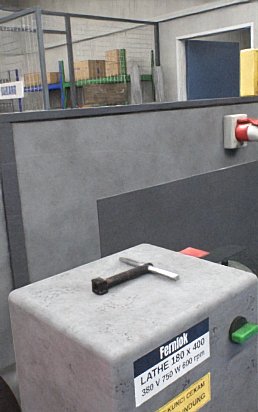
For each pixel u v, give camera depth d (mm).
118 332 487
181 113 1380
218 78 5372
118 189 1236
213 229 1164
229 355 590
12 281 1041
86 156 1147
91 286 613
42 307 559
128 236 953
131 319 514
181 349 515
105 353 456
